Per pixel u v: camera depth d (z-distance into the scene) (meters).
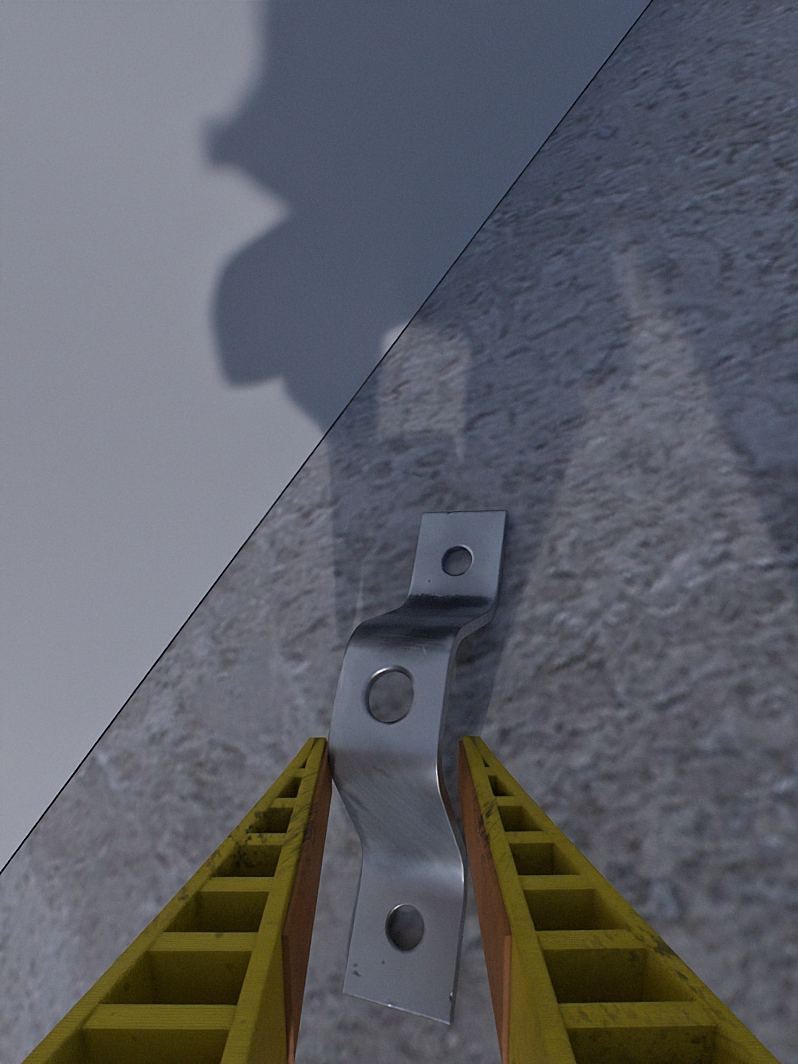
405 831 0.147
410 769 0.135
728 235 0.203
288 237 0.186
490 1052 0.134
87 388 0.161
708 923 0.130
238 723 0.191
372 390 0.231
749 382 0.179
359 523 0.207
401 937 0.150
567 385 0.201
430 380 0.223
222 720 0.194
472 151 0.227
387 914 0.150
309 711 0.184
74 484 0.168
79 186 0.142
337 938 0.155
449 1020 0.137
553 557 0.177
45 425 0.157
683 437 0.179
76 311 0.152
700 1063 0.073
